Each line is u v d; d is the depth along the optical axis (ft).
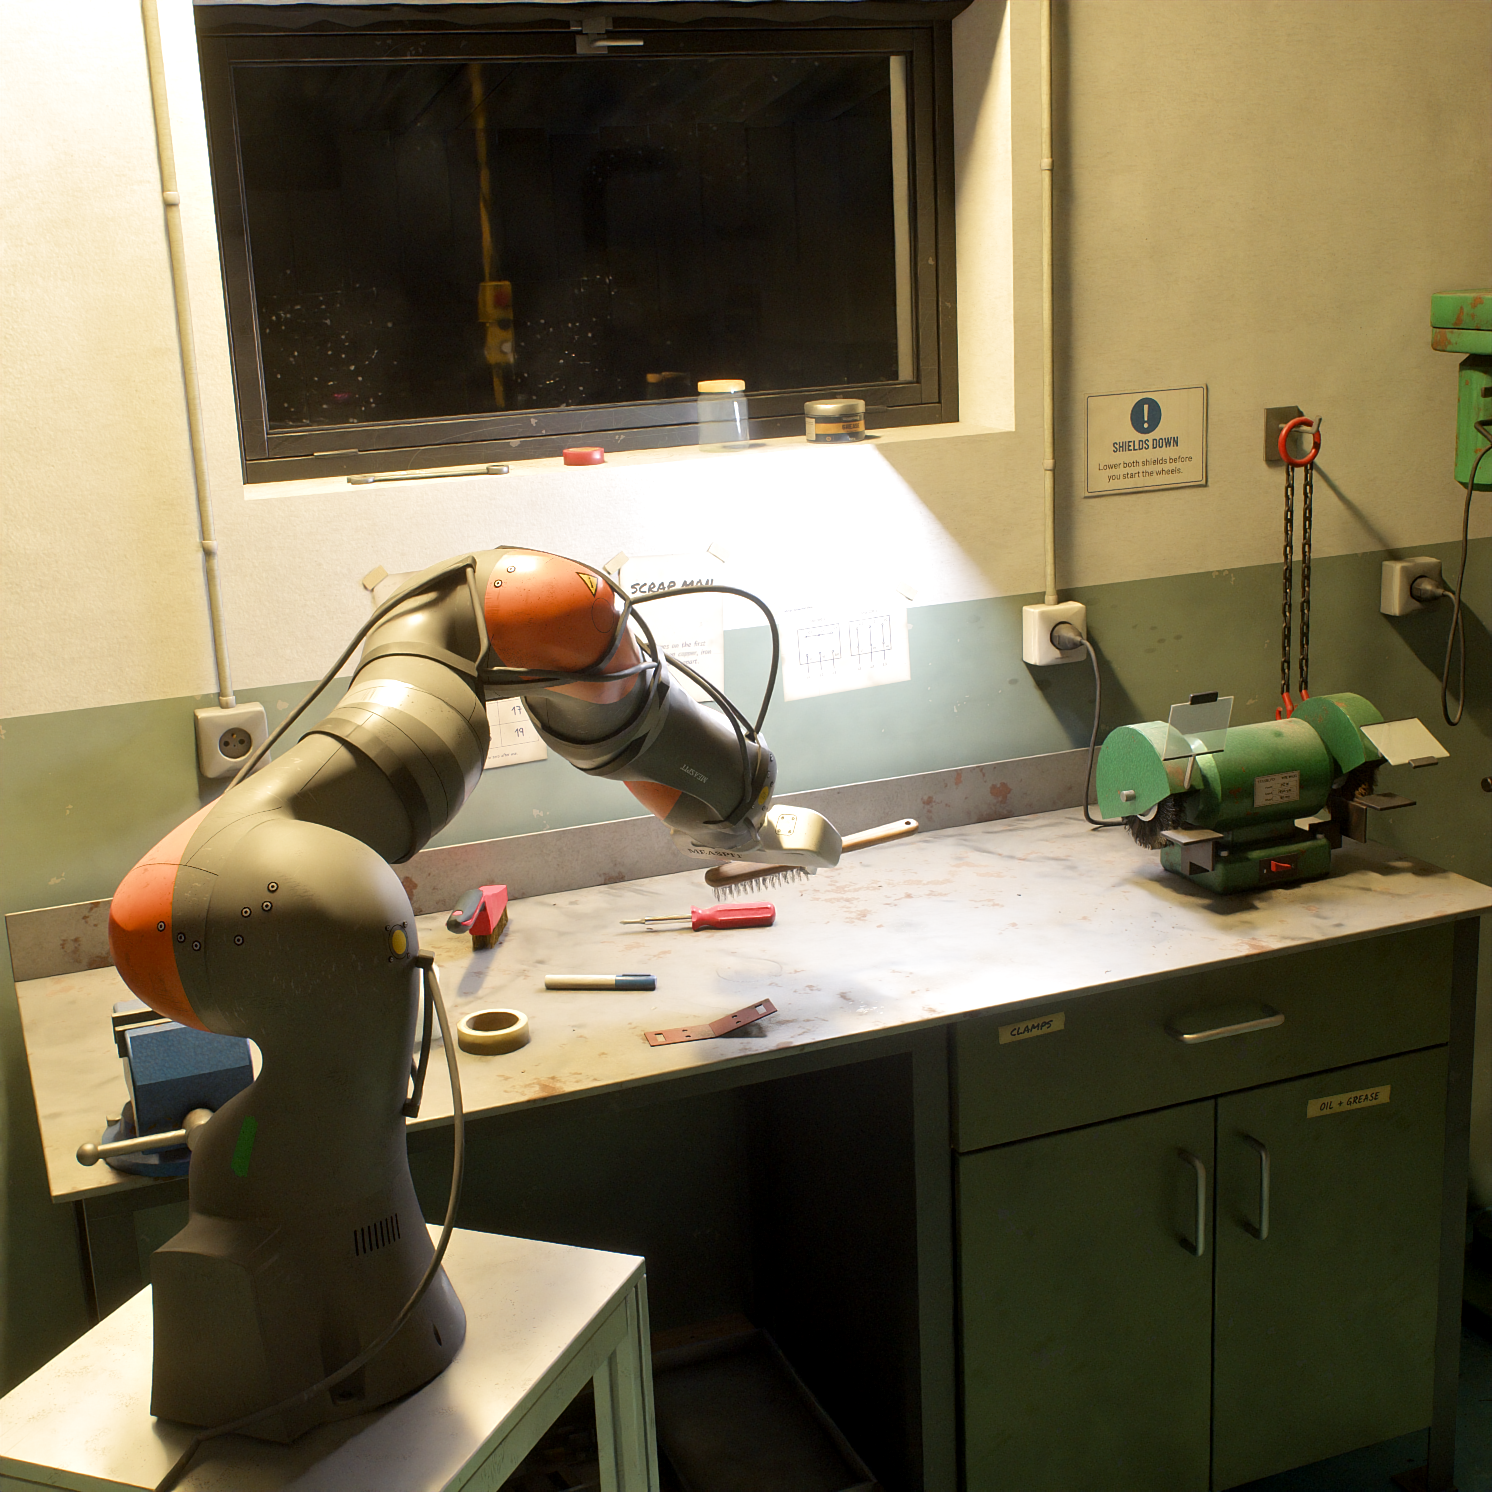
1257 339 10.204
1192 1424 8.740
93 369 8.200
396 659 5.821
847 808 9.785
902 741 9.945
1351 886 8.925
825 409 9.570
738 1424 9.153
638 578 9.252
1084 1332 8.411
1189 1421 8.730
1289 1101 8.553
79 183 8.032
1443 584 10.971
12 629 8.299
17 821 8.469
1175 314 9.999
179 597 8.518
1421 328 10.559
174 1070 6.418
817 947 8.482
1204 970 8.128
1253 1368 8.801
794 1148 9.620
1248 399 10.261
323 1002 5.008
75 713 8.463
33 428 8.164
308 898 4.994
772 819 7.704
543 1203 9.760
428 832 5.642
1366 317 10.418
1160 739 8.679
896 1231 8.622
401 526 8.801
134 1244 6.863
